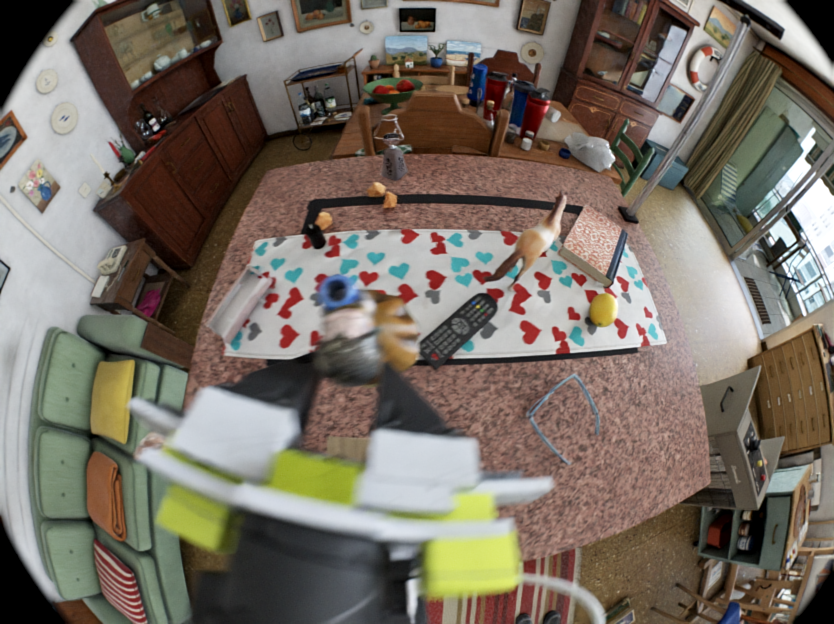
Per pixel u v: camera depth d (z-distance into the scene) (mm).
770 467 363
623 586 729
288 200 632
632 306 519
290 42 1337
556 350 472
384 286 520
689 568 672
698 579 600
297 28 1217
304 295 507
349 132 908
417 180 663
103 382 606
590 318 480
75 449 420
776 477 440
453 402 431
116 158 780
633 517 327
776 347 953
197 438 67
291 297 504
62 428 411
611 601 694
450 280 529
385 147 771
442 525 72
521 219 613
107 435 540
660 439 391
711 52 729
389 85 901
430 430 107
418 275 532
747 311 1511
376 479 80
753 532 438
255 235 579
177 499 60
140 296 1185
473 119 666
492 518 84
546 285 532
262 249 558
